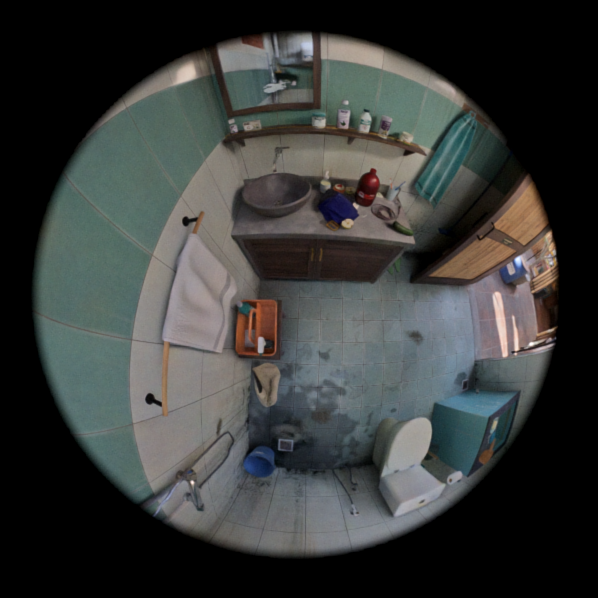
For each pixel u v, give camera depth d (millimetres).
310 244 1006
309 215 936
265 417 1258
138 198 289
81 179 93
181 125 323
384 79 270
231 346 1006
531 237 383
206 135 482
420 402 1188
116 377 238
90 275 188
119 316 277
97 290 210
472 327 1352
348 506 526
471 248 831
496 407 496
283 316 1471
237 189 933
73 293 142
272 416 1260
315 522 399
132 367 300
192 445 468
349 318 1498
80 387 120
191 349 598
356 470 975
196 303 518
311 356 1414
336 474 956
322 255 1120
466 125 263
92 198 147
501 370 770
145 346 362
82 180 97
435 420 1048
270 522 391
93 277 197
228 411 879
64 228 94
